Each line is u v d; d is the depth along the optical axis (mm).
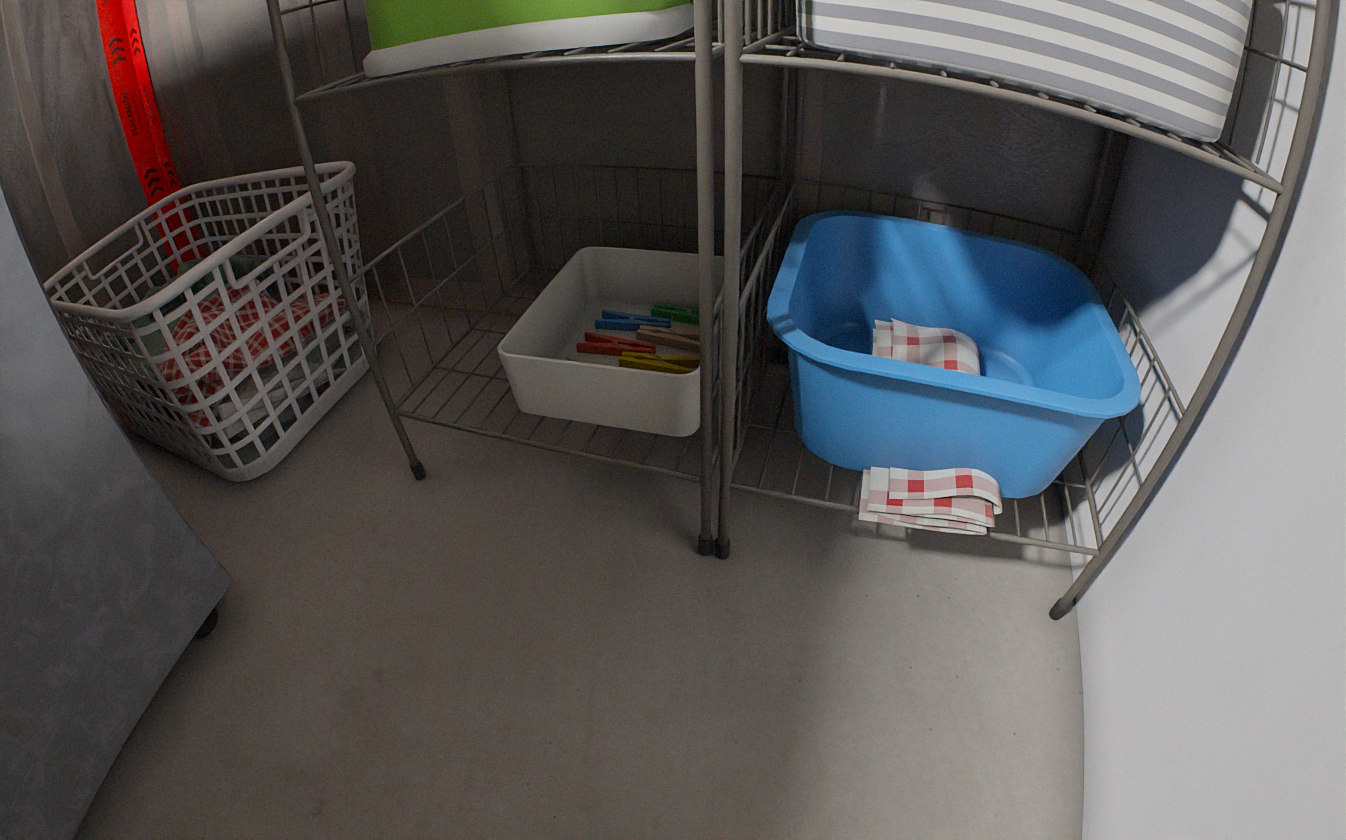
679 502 562
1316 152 161
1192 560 279
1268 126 185
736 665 436
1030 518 522
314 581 493
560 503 565
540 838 335
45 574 251
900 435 406
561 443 628
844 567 499
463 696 416
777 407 659
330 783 350
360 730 387
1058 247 508
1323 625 144
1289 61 149
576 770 374
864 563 500
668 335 576
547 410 500
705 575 500
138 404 557
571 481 586
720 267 585
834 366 380
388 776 361
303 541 529
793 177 563
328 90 322
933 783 349
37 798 200
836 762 371
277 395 595
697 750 385
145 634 344
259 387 556
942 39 227
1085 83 211
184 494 576
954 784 346
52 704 240
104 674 297
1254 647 194
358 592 486
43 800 205
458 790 358
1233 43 159
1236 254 258
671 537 532
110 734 292
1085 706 367
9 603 216
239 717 380
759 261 425
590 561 514
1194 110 191
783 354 706
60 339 255
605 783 367
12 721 198
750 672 431
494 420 659
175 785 319
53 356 251
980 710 386
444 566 511
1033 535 506
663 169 602
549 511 558
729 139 281
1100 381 381
